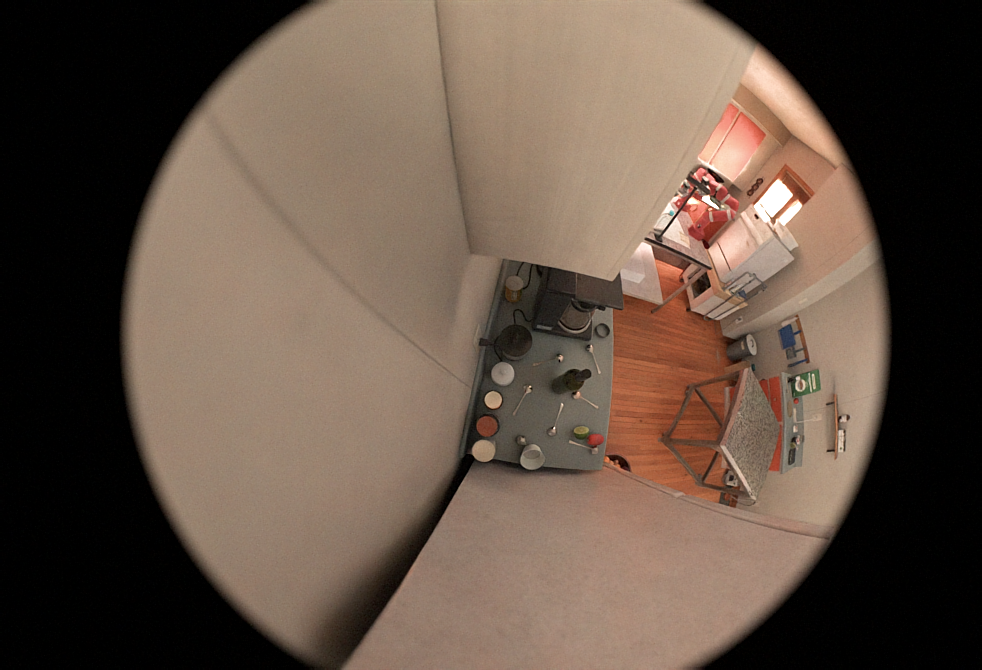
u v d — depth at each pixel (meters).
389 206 0.134
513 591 0.127
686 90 0.064
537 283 0.992
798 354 0.827
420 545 0.300
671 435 1.519
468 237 0.355
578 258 0.352
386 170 0.114
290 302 0.073
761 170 0.937
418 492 0.294
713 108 0.063
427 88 0.101
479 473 0.580
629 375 1.738
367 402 0.156
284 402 0.072
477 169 0.225
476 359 0.728
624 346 1.838
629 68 0.071
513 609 0.098
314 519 0.075
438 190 0.204
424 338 0.267
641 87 0.084
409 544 0.243
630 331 1.896
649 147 0.142
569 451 0.728
